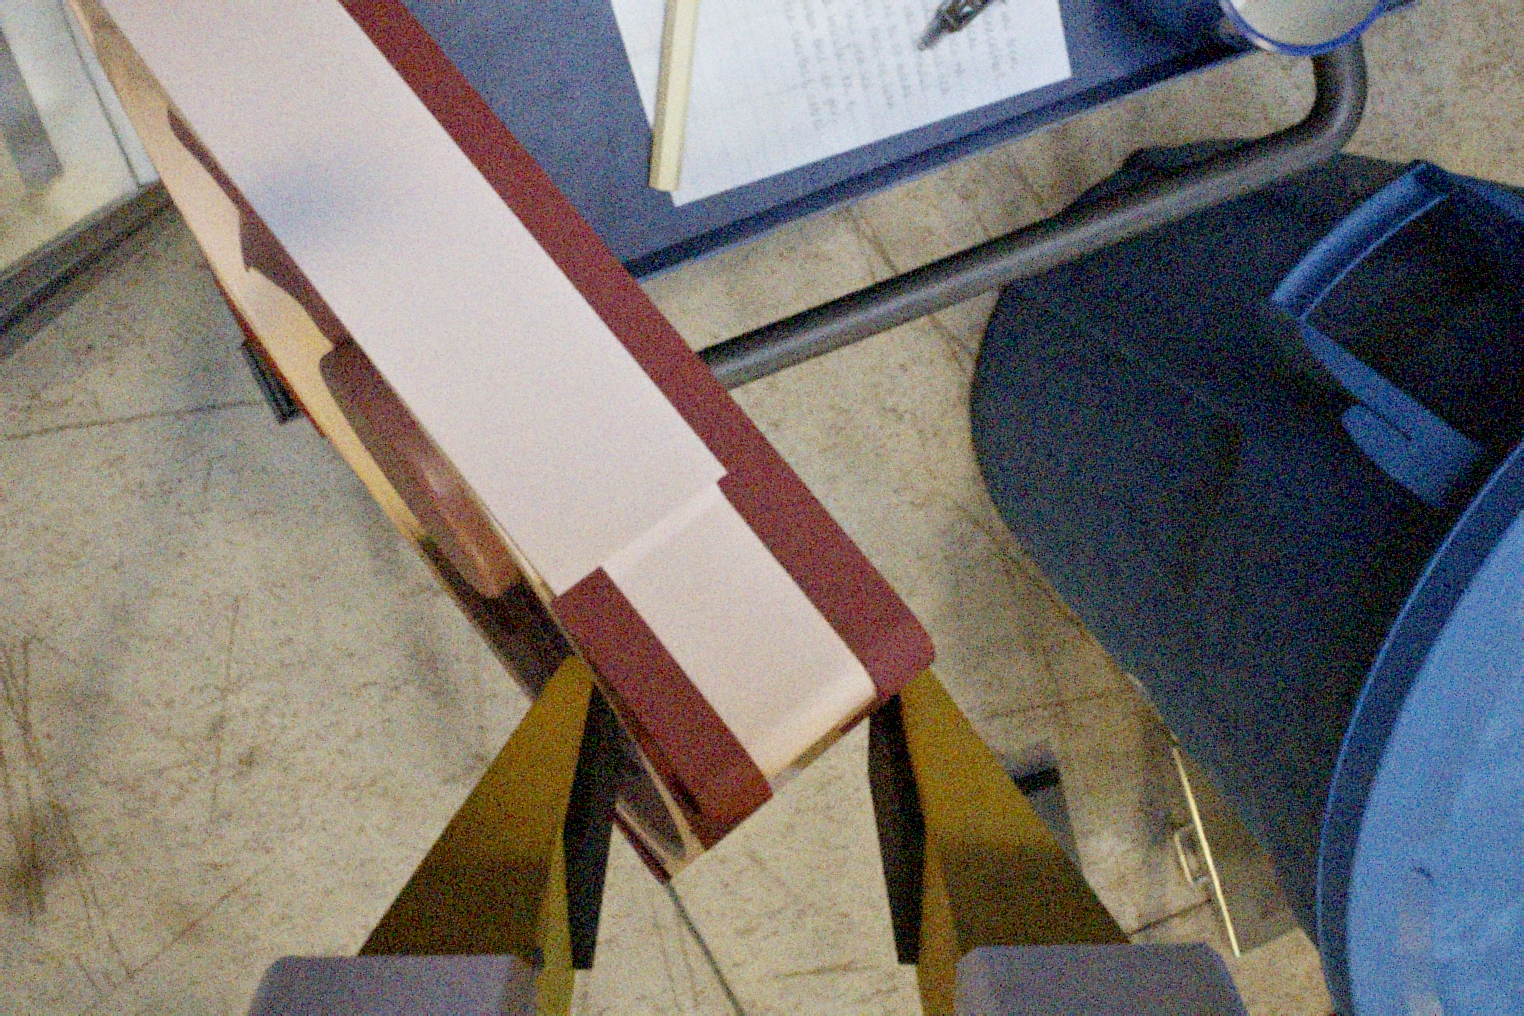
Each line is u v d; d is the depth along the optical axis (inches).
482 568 7.32
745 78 21.27
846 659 4.98
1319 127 22.42
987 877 4.35
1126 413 45.21
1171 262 47.51
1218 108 57.97
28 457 53.91
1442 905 30.58
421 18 20.09
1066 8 21.82
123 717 58.69
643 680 4.80
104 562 56.06
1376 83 58.89
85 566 55.97
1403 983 31.27
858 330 22.08
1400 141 60.10
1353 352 36.38
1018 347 55.23
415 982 3.69
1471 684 28.24
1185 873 71.59
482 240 5.30
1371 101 59.15
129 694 58.36
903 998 72.78
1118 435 45.37
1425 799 29.16
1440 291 35.65
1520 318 31.58
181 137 7.37
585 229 5.37
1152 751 69.87
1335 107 22.33
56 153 44.73
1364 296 37.82
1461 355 32.12
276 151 5.32
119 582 56.49
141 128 7.89
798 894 68.96
